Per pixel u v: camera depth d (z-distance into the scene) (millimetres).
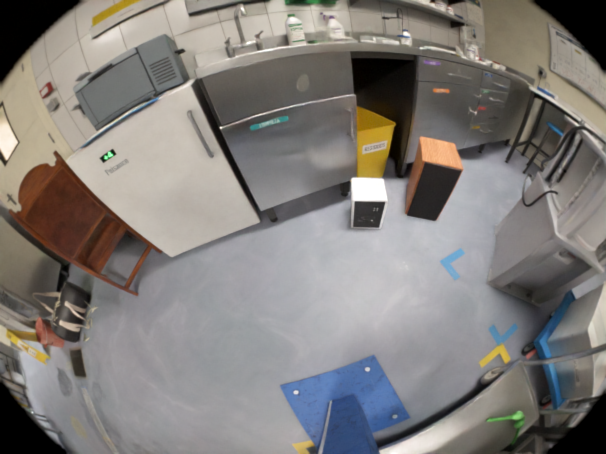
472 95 753
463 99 771
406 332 719
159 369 687
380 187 896
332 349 725
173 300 926
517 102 864
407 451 270
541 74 475
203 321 847
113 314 884
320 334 770
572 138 269
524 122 857
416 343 681
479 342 608
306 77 536
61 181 440
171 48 399
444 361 603
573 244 314
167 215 815
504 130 1138
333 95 625
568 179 326
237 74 455
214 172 755
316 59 483
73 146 650
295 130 705
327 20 655
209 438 452
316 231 1078
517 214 695
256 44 670
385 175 1276
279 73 497
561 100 483
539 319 553
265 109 595
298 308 850
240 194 899
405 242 971
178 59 510
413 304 786
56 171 398
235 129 615
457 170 701
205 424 508
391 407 517
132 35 336
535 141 1101
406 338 703
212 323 839
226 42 602
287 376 670
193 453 361
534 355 446
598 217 198
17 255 501
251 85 504
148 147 546
